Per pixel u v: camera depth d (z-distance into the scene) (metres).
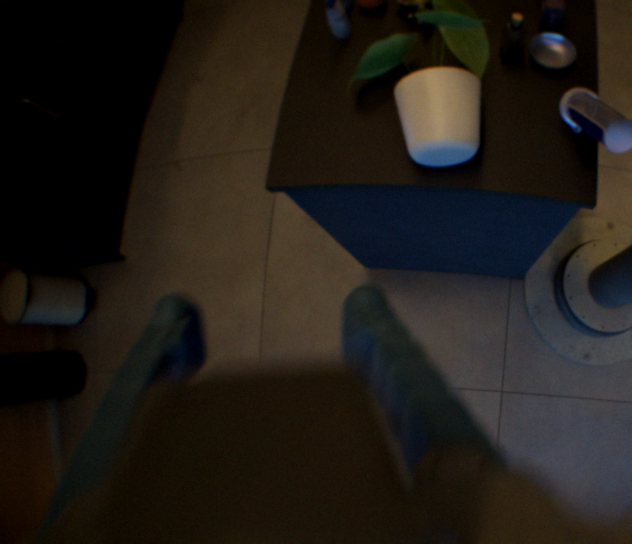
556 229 0.763
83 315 1.243
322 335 1.363
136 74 0.934
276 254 1.300
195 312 0.138
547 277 1.326
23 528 1.091
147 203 1.211
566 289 1.245
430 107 0.444
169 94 1.119
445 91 0.435
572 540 0.062
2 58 0.413
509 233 0.821
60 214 0.849
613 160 1.302
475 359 1.408
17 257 0.885
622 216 1.342
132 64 0.889
